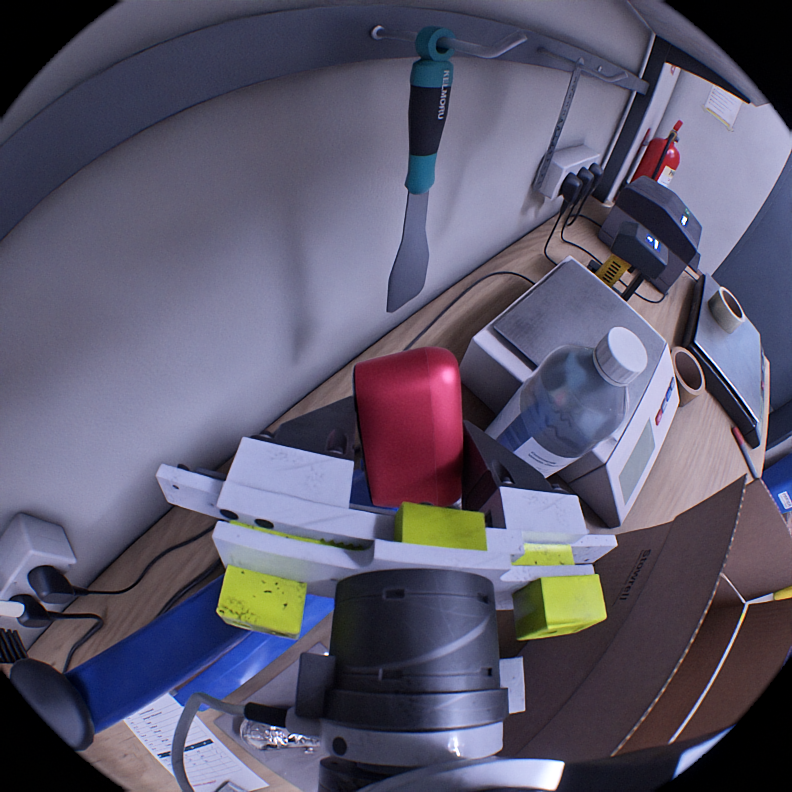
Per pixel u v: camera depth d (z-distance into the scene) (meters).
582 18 0.195
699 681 0.176
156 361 0.228
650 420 0.389
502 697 0.072
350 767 0.060
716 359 0.474
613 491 0.346
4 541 0.142
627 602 0.232
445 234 0.422
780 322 1.026
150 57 0.060
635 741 0.175
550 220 0.672
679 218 0.496
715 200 0.898
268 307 0.289
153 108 0.082
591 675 0.185
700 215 1.018
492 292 0.550
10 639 0.127
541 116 0.347
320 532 0.106
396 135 0.239
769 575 0.165
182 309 0.218
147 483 0.307
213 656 0.124
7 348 0.110
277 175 0.197
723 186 0.814
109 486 0.258
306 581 0.112
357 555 0.103
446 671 0.073
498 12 0.161
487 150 0.338
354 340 0.451
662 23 0.160
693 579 0.158
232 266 0.228
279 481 0.115
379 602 0.091
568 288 0.427
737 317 0.479
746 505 0.181
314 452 0.131
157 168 0.132
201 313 0.235
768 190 0.598
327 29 0.100
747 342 0.518
